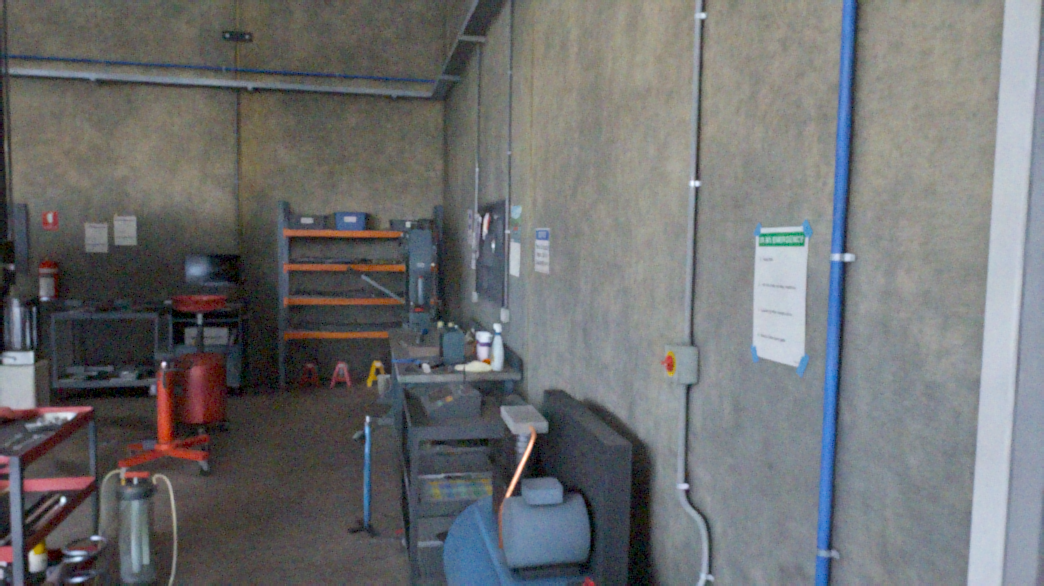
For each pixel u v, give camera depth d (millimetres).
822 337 1505
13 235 4315
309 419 6738
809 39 1549
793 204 1606
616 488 2174
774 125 1681
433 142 8520
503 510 2366
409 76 8407
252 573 3711
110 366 7560
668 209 2266
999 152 1072
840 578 1447
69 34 7659
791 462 1613
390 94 8215
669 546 2258
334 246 8379
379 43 8310
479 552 2625
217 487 4932
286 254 8228
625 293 2639
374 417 4135
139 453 5642
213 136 8024
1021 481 1065
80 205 7804
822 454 1450
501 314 4839
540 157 3913
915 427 1251
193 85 7891
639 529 2504
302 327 8034
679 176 2187
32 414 3456
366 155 8375
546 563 2248
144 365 7659
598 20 2945
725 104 1909
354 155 8348
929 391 1220
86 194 7808
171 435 5243
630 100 2590
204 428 6019
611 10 2790
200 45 7927
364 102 8326
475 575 2514
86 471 5208
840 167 1402
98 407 7049
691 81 2108
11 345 4139
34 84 7627
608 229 2823
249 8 8000
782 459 1648
